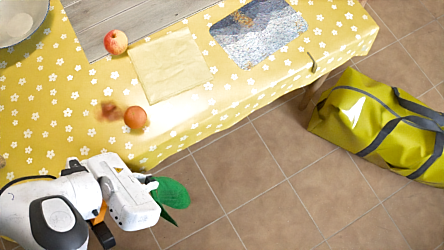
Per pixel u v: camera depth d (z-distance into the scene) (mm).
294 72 1082
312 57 1089
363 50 1246
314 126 1738
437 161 1500
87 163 750
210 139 1793
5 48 1098
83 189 637
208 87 1060
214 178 1730
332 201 1699
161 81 1060
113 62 1084
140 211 660
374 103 1508
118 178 728
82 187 638
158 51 1093
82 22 1130
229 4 1160
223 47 1104
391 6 2087
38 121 1018
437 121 1431
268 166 1753
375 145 1560
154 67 1075
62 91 1050
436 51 1990
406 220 1670
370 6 2084
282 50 1106
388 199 1704
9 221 540
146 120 1024
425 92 1902
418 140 1500
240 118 1153
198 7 1153
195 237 1637
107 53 1093
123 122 1021
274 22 1137
